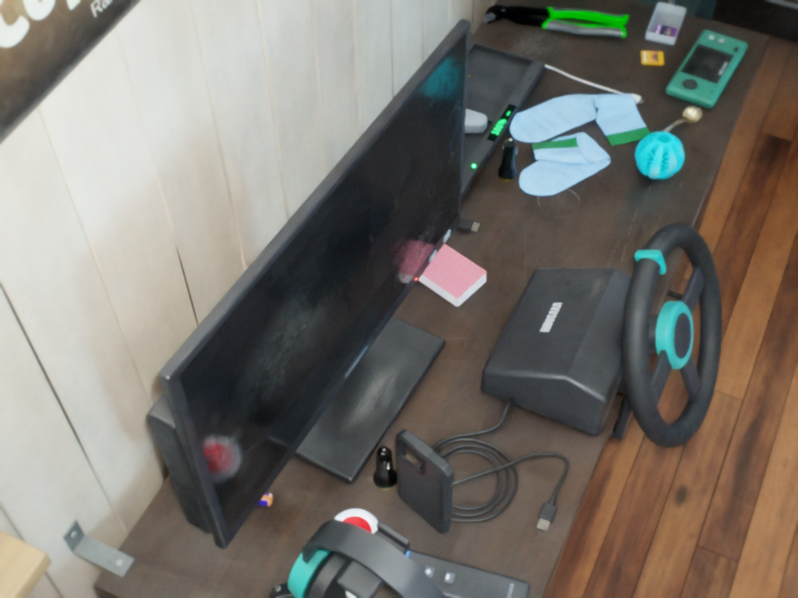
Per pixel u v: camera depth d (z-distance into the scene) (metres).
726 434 2.092
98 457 1.161
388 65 1.572
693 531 1.961
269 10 1.172
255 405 1.035
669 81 1.677
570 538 1.954
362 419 1.267
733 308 2.296
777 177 2.544
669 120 1.619
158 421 0.939
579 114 1.626
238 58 1.146
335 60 1.387
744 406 2.133
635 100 1.639
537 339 1.263
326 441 1.249
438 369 1.329
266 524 1.197
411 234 1.252
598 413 1.217
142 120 1.015
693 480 2.028
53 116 0.887
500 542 1.180
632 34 1.754
